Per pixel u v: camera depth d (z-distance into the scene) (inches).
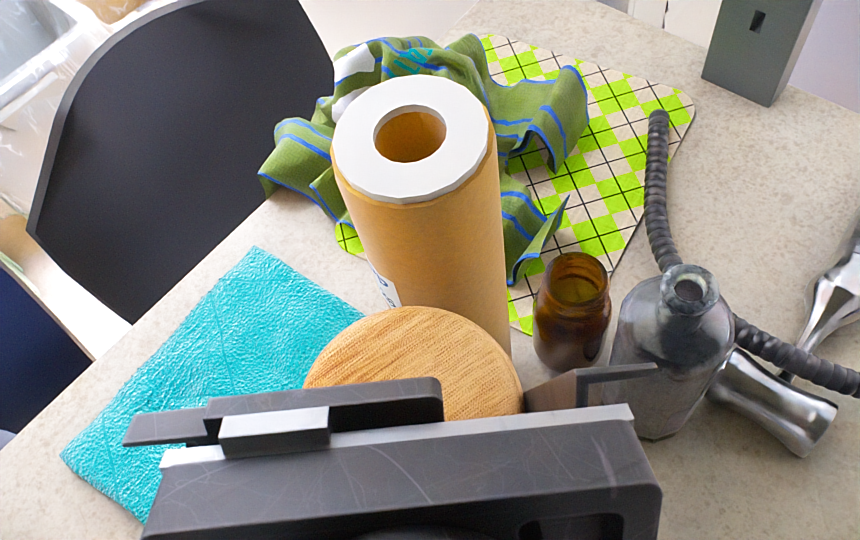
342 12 38.95
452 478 5.32
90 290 29.39
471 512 5.18
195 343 19.80
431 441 5.68
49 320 32.21
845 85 56.01
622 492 5.18
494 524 5.26
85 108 27.00
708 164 20.81
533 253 17.95
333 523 5.14
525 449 5.53
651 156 20.33
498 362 9.72
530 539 5.52
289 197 22.27
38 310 31.70
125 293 30.32
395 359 9.81
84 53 57.38
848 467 16.30
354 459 5.57
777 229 19.48
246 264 20.84
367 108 10.37
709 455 16.83
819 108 21.26
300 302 19.78
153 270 30.67
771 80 20.67
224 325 19.94
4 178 58.05
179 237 31.34
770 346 16.38
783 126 21.11
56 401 19.84
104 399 19.67
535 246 18.09
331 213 21.28
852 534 15.62
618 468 5.29
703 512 16.24
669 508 16.37
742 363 16.36
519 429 5.73
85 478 18.10
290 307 19.76
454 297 11.95
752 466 16.58
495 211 11.01
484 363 9.70
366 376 9.74
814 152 20.53
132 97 28.23
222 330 19.89
